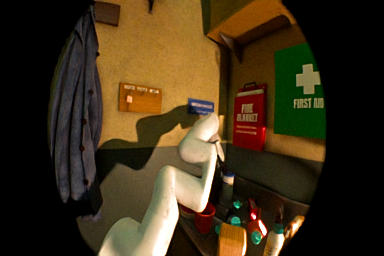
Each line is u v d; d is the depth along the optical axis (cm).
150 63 67.7
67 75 37.3
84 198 39.2
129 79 62.4
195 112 84.5
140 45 64.2
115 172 60.6
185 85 80.2
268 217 65.6
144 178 68.7
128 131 63.3
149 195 70.5
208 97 91.0
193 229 58.6
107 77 56.8
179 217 66.7
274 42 69.5
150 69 67.9
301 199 55.5
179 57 77.0
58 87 35.3
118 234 26.9
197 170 88.4
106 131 57.8
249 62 85.5
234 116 90.2
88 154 42.1
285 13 52.4
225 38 81.4
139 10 62.4
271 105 72.6
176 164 79.2
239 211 72.5
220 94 97.4
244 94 84.2
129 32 60.7
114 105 59.2
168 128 75.2
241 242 39.5
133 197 65.7
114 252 25.3
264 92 75.4
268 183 72.6
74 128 39.0
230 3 66.3
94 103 47.0
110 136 58.9
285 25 61.2
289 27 60.4
